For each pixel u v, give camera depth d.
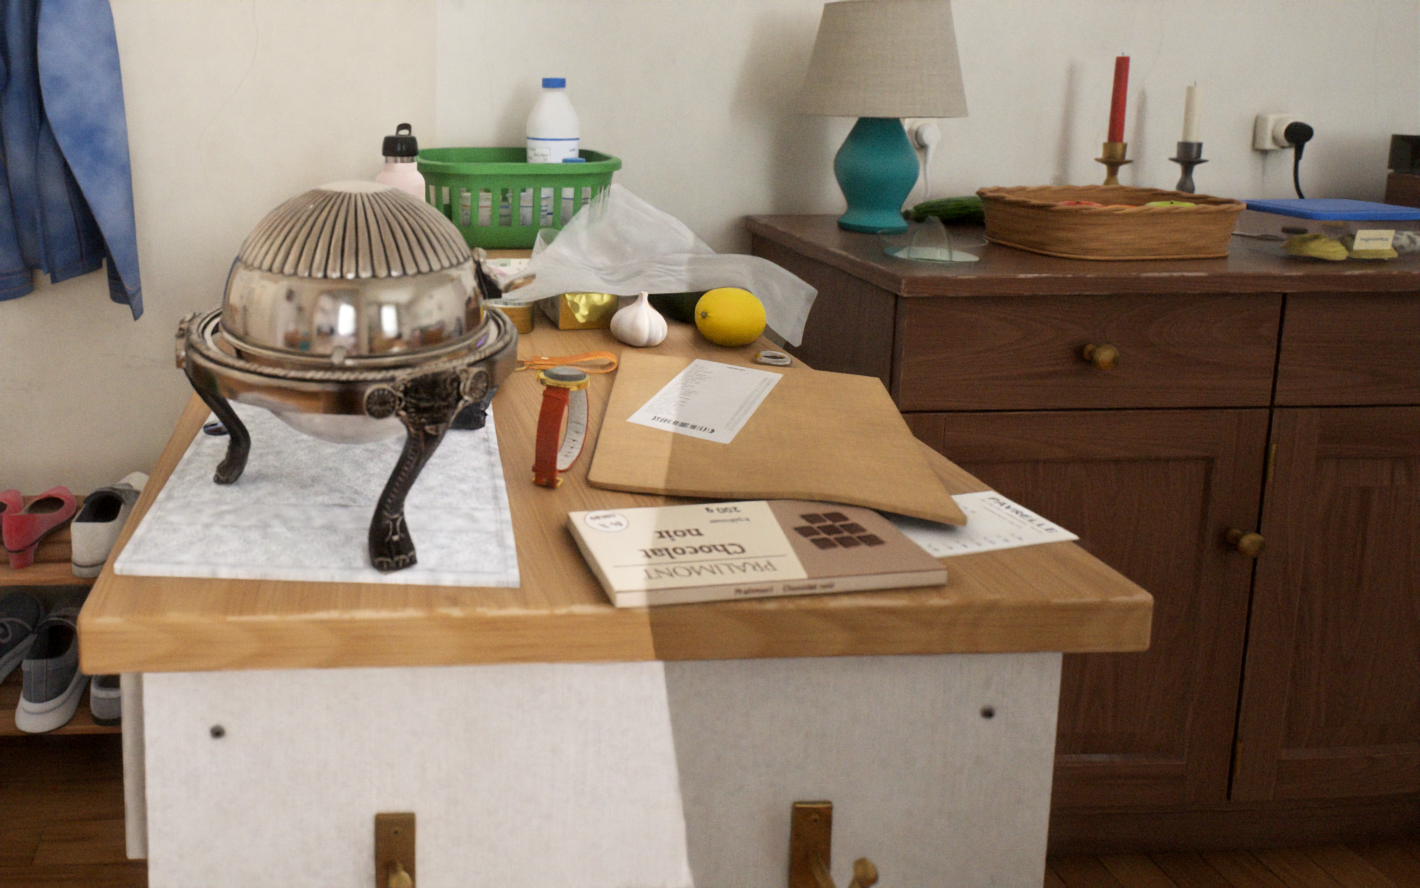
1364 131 1.620
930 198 1.607
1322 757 1.231
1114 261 1.193
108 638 0.442
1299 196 1.566
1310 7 1.592
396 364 0.484
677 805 0.490
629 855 0.492
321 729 0.478
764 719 0.486
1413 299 1.161
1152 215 1.189
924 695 0.487
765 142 1.586
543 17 1.549
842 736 0.488
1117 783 1.224
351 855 0.487
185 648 0.444
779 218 1.537
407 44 1.547
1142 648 0.461
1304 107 1.611
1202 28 1.589
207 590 0.464
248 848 0.484
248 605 0.451
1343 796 1.238
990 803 0.496
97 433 1.604
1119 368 1.158
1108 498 1.179
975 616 0.456
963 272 1.131
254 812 0.482
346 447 0.631
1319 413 1.175
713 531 0.502
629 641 0.451
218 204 1.566
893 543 0.488
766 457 0.608
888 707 0.487
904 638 0.456
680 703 0.483
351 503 0.550
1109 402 1.163
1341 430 1.178
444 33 1.547
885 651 0.456
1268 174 1.623
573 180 1.305
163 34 1.531
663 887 0.495
